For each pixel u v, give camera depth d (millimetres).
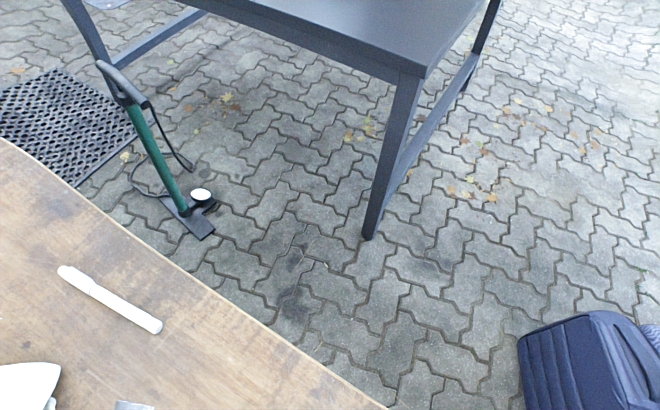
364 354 1134
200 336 351
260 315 1181
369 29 776
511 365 1138
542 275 1324
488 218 1453
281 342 352
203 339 349
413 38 768
